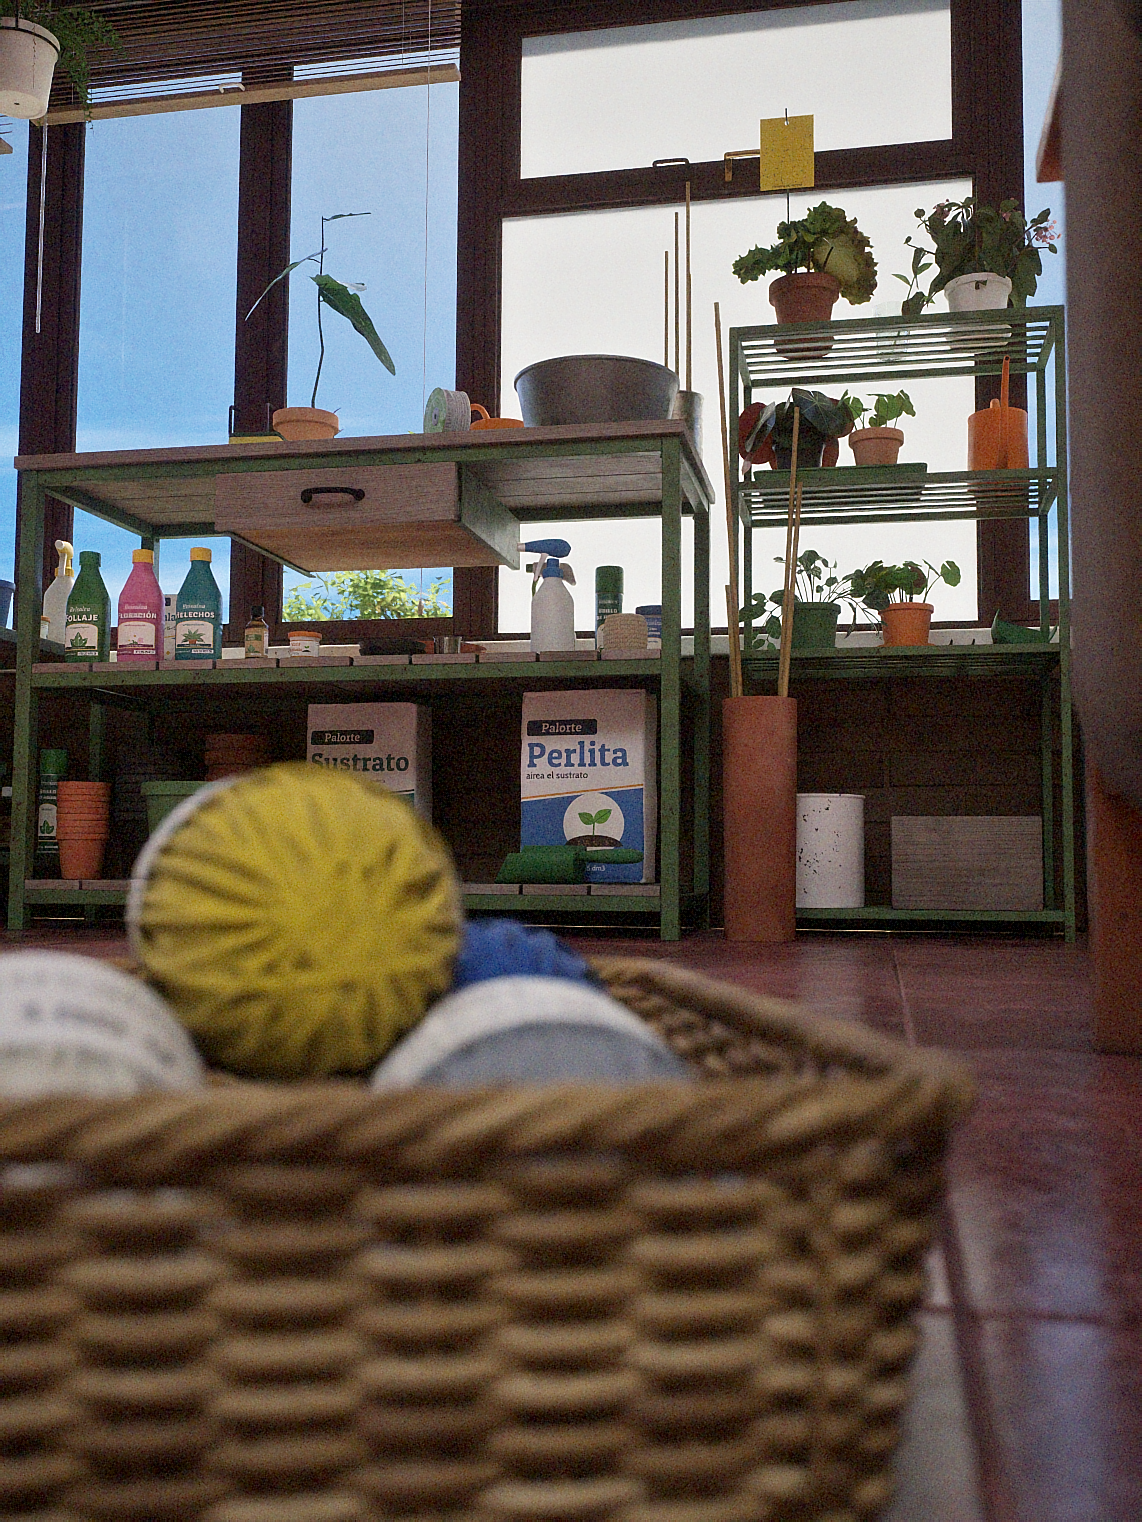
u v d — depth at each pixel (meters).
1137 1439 0.308
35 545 2.638
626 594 3.066
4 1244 0.225
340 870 0.324
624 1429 0.245
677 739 2.370
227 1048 0.340
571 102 3.169
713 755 2.886
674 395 2.574
